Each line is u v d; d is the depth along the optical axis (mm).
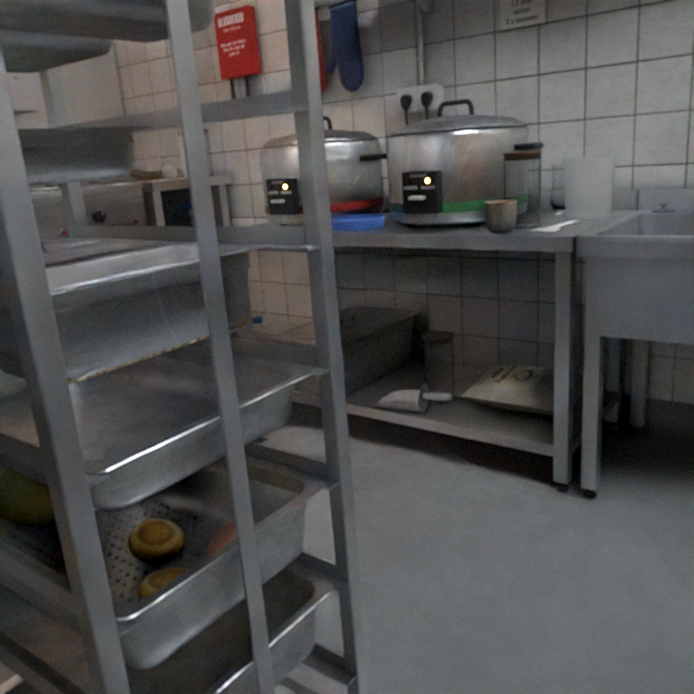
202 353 957
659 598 1413
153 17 694
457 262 2498
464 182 1876
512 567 1553
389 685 1239
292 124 2792
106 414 922
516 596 1453
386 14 2407
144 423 879
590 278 1655
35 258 524
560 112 2136
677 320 1545
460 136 1843
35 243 523
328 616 1436
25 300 521
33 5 600
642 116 1998
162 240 959
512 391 2041
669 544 1593
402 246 1924
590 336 1694
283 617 989
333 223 2096
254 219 3070
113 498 649
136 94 3327
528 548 1620
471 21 2229
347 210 2231
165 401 956
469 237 1790
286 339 2342
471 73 2276
